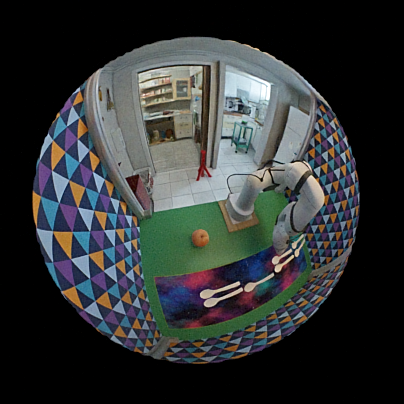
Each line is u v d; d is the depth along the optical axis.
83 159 0.175
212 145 1.886
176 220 0.611
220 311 0.324
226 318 0.292
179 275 0.444
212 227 0.589
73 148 0.119
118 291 0.200
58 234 0.069
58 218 0.079
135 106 0.995
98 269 0.168
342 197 0.151
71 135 0.093
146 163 1.873
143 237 0.548
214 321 0.286
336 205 0.211
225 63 0.535
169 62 0.495
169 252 0.510
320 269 0.231
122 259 0.314
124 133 1.285
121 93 0.713
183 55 0.398
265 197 0.703
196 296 0.381
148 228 0.579
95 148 0.225
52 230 0.050
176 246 0.529
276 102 1.045
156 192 1.909
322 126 0.159
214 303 0.351
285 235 0.310
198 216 0.626
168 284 0.414
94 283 0.123
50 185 0.054
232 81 1.643
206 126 1.571
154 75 1.241
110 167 0.305
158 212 0.638
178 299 0.369
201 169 1.952
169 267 0.466
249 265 0.460
